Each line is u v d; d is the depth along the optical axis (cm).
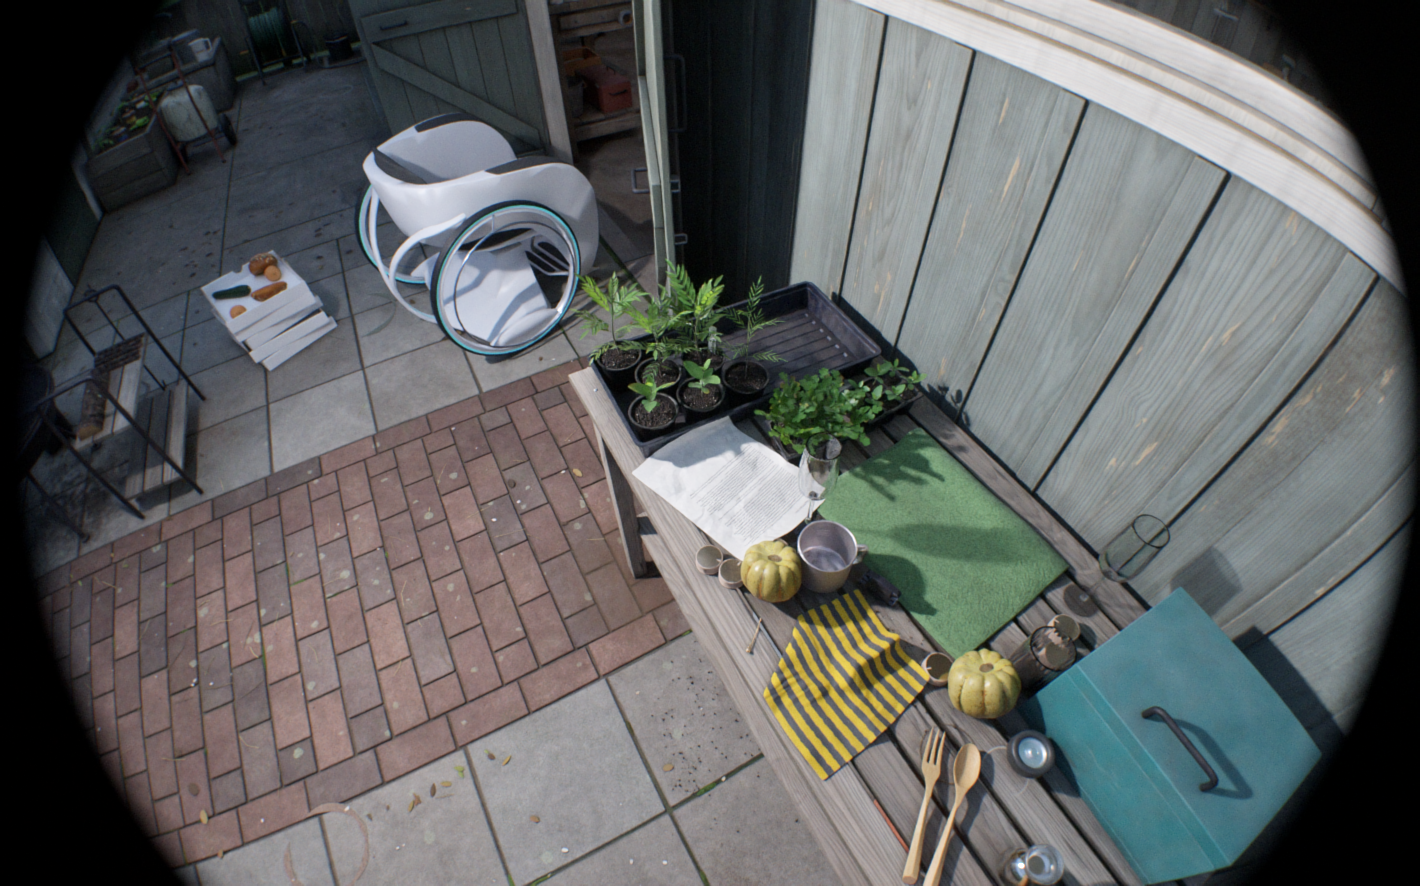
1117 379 86.0
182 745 146.4
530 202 213.7
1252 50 287.9
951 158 97.3
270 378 241.2
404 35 251.4
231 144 400.4
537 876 132.5
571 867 134.0
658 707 158.9
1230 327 68.3
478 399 232.2
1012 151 86.6
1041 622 91.1
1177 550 86.4
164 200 355.2
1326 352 58.7
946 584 95.1
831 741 80.3
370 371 243.1
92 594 175.1
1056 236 85.9
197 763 143.7
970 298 106.1
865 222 123.2
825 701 83.8
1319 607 67.8
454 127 237.0
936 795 76.1
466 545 190.8
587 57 397.8
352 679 162.0
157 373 244.9
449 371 242.4
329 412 228.3
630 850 136.6
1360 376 55.8
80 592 174.5
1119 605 92.4
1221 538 79.1
